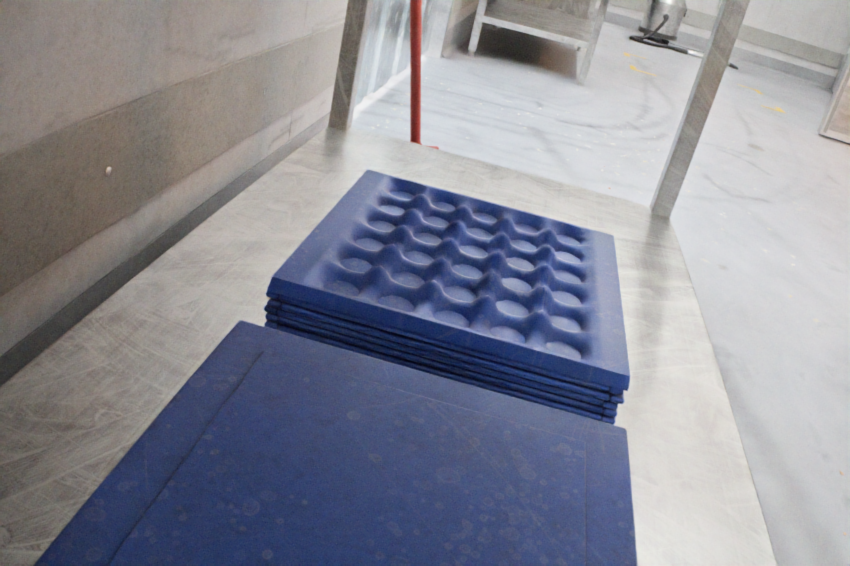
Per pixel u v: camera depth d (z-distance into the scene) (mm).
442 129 2149
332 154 1160
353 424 386
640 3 6235
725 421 717
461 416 413
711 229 1879
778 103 4444
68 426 518
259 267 789
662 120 3025
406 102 2341
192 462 336
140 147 839
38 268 700
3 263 641
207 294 719
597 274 711
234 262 787
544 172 1990
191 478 327
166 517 304
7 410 516
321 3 1367
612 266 737
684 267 1059
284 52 1229
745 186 2364
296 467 349
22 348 712
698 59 5604
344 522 325
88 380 567
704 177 2341
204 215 1098
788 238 1968
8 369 696
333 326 581
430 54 3139
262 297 736
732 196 2215
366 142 1251
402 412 404
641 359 791
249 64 1093
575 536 347
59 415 525
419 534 328
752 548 559
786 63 6229
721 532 570
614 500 379
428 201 781
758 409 1132
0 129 597
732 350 1294
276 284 573
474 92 2688
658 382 756
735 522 584
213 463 338
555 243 768
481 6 3241
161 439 347
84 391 555
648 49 5368
